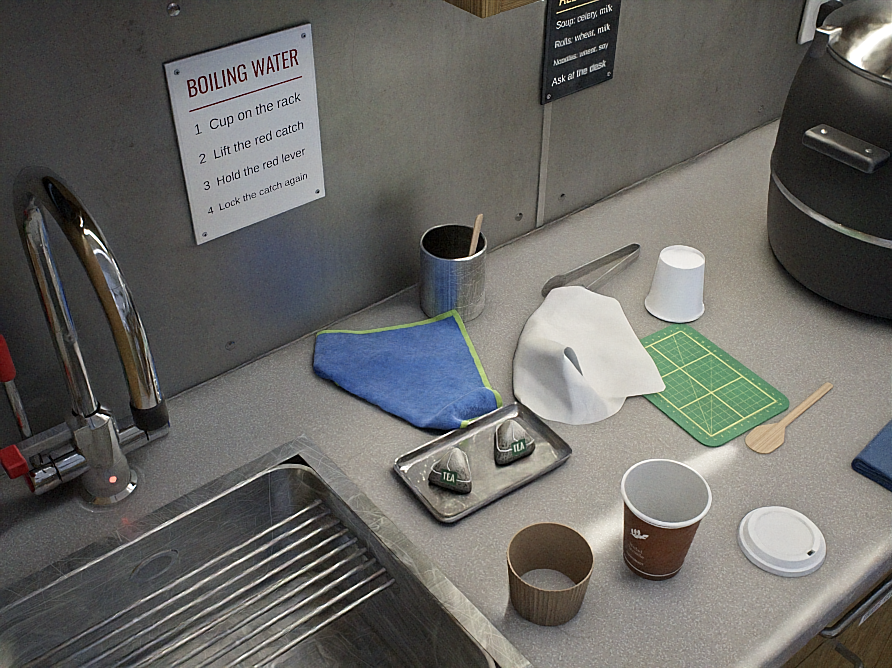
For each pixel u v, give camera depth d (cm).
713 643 88.4
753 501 101.2
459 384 114.3
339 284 121.0
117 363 105.9
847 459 105.8
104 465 97.7
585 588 88.4
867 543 97.1
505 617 90.4
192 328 110.0
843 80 111.1
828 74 113.1
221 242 106.7
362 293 124.3
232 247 108.0
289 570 114.6
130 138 94.0
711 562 95.2
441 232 123.8
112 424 96.5
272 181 106.4
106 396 107.2
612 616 90.5
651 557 91.2
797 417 110.8
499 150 127.2
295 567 114.7
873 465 102.8
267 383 114.9
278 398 112.9
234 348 115.4
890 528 98.5
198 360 112.8
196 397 113.0
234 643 91.5
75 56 86.8
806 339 121.4
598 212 143.6
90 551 95.8
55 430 93.2
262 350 118.3
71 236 69.3
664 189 148.7
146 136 94.9
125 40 89.0
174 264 104.3
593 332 119.2
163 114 94.9
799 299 127.6
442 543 96.9
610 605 91.4
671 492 94.6
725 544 96.9
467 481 100.5
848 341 121.1
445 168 122.7
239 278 110.7
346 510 100.7
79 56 87.1
